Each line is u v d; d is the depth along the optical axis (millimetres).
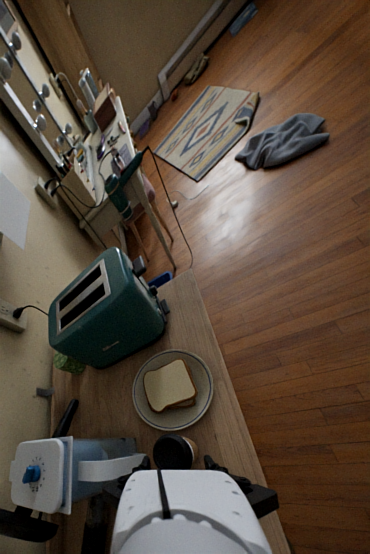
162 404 389
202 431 360
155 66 2076
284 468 883
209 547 70
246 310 1151
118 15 1812
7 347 574
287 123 1212
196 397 374
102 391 547
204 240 1455
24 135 1005
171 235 1617
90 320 361
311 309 965
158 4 1785
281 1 1568
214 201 1487
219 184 1498
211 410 359
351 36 1168
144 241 1878
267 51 1530
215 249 1379
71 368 586
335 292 925
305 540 793
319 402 866
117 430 481
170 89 2186
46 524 340
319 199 1061
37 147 999
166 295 491
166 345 454
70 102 1913
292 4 1493
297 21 1428
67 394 644
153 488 145
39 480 271
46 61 1663
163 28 1891
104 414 521
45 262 843
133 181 1013
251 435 988
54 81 1577
